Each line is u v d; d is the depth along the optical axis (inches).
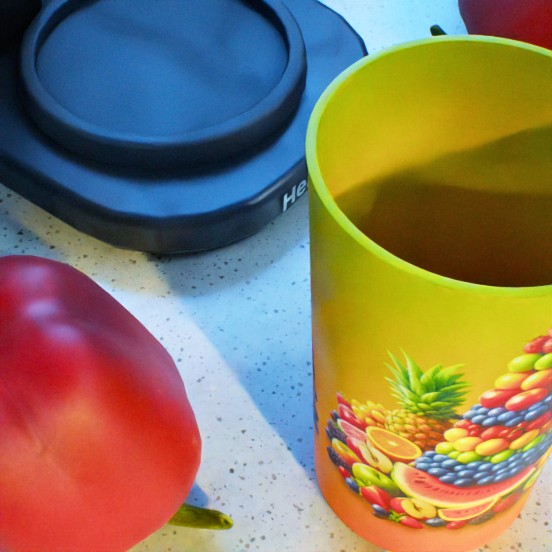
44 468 11.69
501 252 13.66
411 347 10.77
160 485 12.41
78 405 11.68
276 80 17.40
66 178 16.33
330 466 13.56
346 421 12.46
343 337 11.45
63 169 16.43
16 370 11.76
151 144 16.24
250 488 14.41
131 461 12.06
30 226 16.85
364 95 11.82
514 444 11.98
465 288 9.91
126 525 12.34
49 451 11.69
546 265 13.31
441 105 12.39
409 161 12.84
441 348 10.61
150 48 17.77
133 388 12.11
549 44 16.65
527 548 13.99
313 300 12.00
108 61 17.57
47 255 16.53
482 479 12.43
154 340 13.52
